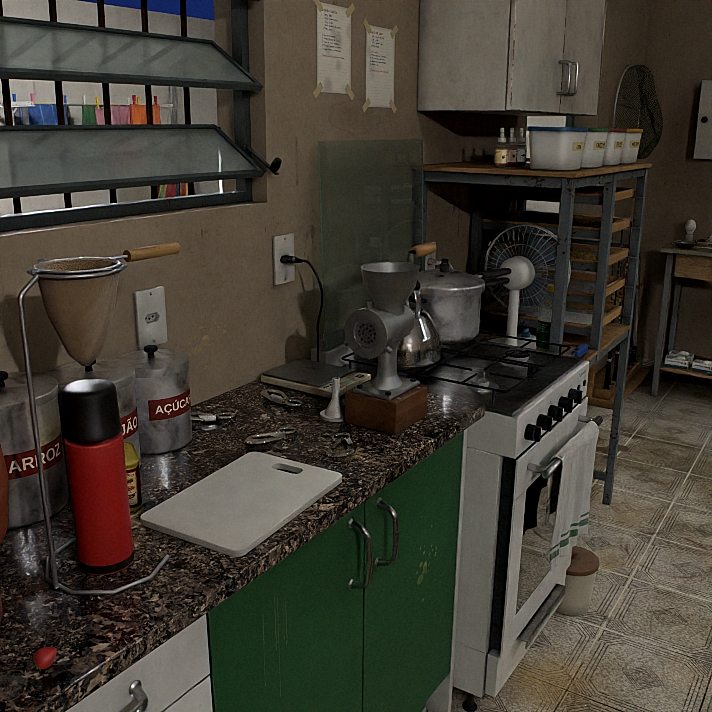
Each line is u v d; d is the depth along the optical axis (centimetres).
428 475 161.8
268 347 188.7
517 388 187.6
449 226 259.8
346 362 204.7
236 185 180.2
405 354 188.6
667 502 313.5
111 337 147.5
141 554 110.0
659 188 448.0
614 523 296.8
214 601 102.4
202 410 166.1
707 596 249.3
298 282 194.6
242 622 115.2
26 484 115.3
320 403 170.9
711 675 212.3
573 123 382.9
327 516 123.0
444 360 196.4
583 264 255.0
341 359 202.4
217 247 168.0
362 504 140.2
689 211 441.7
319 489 127.9
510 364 205.7
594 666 216.7
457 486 176.0
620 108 390.5
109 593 100.2
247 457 140.0
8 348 129.2
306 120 186.4
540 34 222.6
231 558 109.3
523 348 220.4
